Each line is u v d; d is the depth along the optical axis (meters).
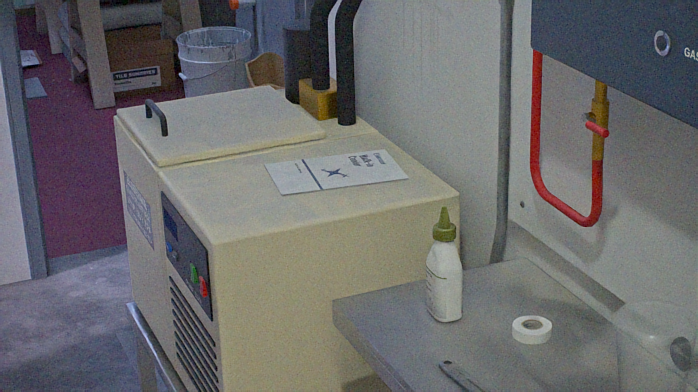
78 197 4.534
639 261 1.629
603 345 1.696
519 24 1.805
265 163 2.154
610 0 1.417
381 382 2.086
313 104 2.350
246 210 1.970
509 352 1.686
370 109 2.437
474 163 2.064
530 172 1.854
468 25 1.995
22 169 3.788
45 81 5.829
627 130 1.600
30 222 3.859
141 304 2.488
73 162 4.858
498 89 1.941
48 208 4.449
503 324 1.758
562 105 1.736
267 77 4.915
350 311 1.805
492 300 1.824
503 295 1.837
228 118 2.324
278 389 2.007
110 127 5.218
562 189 1.777
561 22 1.522
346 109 2.304
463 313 1.790
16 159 3.770
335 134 2.277
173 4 5.761
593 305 1.794
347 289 1.992
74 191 4.587
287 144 2.229
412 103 2.249
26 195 3.823
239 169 2.132
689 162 1.491
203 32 5.242
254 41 5.326
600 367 1.644
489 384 1.613
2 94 3.694
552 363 1.657
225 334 1.931
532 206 1.867
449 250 1.737
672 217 1.543
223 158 2.182
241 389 1.979
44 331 3.622
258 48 5.292
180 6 5.505
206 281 1.929
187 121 2.316
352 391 2.068
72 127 5.231
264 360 1.977
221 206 1.988
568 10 1.502
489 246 2.068
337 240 1.952
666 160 1.534
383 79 2.351
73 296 3.820
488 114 1.987
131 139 2.287
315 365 2.020
